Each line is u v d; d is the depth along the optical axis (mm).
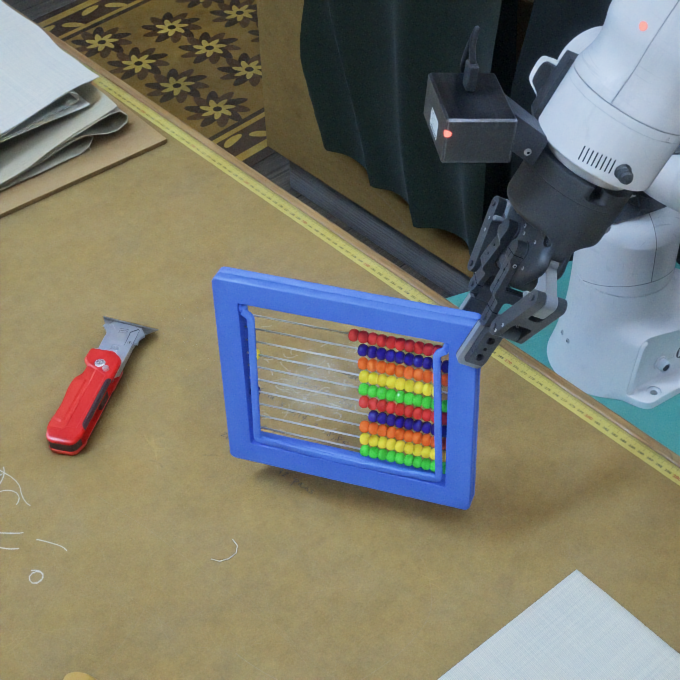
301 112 2559
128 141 1513
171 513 1114
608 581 1052
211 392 1219
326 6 2231
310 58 2305
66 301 1318
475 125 807
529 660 998
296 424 1187
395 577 1060
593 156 826
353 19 2163
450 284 2527
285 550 1082
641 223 1331
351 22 2167
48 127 1490
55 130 1484
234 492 1129
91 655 1012
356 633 1021
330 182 2603
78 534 1099
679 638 1011
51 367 1248
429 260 2542
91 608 1044
